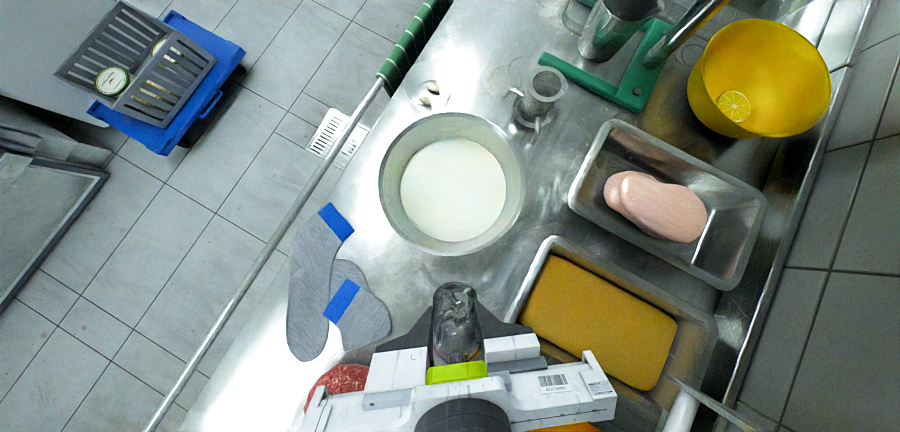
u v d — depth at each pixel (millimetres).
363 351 432
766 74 490
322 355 430
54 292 1291
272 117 1439
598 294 423
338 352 431
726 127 440
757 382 371
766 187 475
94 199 1361
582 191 475
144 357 1252
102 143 1406
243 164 1397
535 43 520
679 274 456
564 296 420
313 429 162
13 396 1221
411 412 157
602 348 411
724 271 406
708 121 457
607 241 463
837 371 309
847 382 299
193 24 1350
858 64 464
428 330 219
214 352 1258
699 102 452
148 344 1261
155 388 1232
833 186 406
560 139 491
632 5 460
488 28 524
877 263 324
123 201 1361
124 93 1078
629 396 374
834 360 316
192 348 1260
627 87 486
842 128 436
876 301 309
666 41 436
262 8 1538
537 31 524
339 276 447
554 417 169
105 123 1359
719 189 434
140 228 1342
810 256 388
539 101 414
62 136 1252
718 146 492
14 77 1065
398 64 534
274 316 439
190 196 1369
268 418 416
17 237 1193
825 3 543
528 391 175
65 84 1186
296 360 429
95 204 1357
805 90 451
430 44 517
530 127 478
